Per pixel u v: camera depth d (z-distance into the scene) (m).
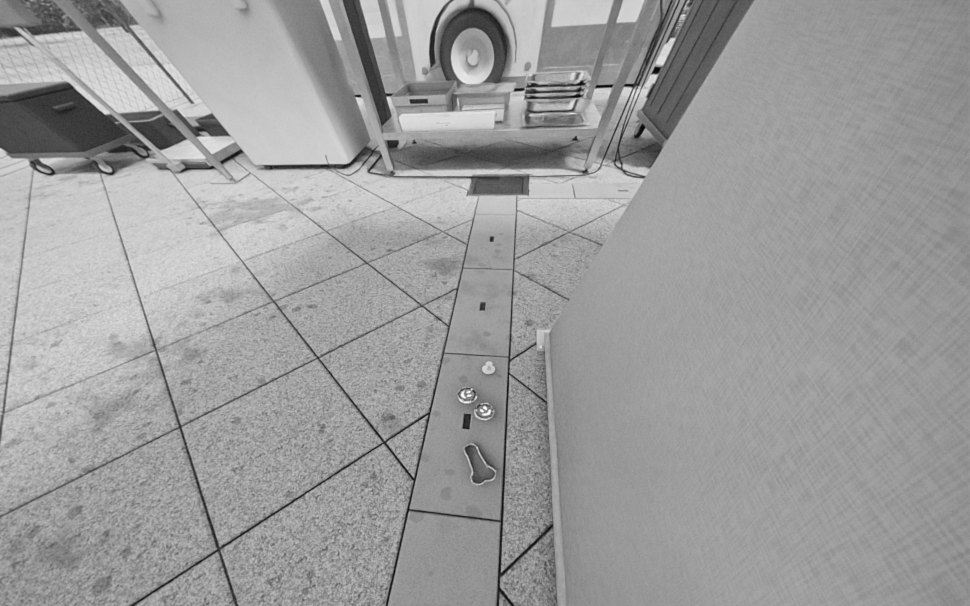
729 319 0.171
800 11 0.149
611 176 1.408
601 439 0.339
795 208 0.139
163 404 0.720
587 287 0.457
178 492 0.587
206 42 1.129
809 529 0.119
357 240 1.156
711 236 0.194
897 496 0.095
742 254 0.167
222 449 0.639
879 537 0.098
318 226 1.247
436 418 0.660
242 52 1.150
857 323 0.110
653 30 2.135
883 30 0.113
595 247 1.045
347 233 1.194
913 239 0.098
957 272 0.087
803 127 0.140
